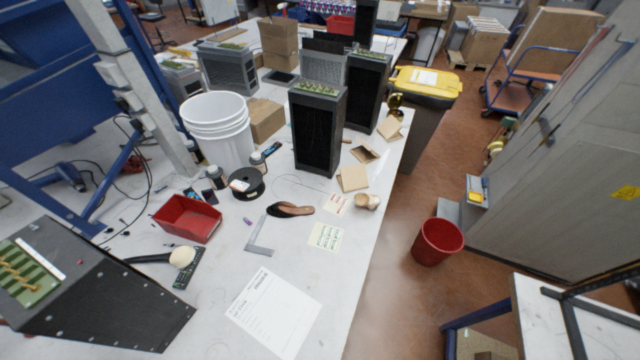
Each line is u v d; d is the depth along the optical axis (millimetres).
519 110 3107
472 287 1718
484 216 1577
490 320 1573
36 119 764
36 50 748
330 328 786
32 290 400
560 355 752
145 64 1012
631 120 928
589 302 846
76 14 698
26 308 386
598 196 1183
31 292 401
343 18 3092
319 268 926
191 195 1134
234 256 951
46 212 1071
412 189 2368
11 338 744
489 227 1625
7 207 1084
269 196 1170
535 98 2033
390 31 3032
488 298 1669
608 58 963
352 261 949
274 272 910
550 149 1128
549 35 2583
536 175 1237
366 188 1224
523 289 891
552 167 1173
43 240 477
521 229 1527
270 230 1038
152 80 1059
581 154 1080
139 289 559
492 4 5151
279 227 1049
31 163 1285
